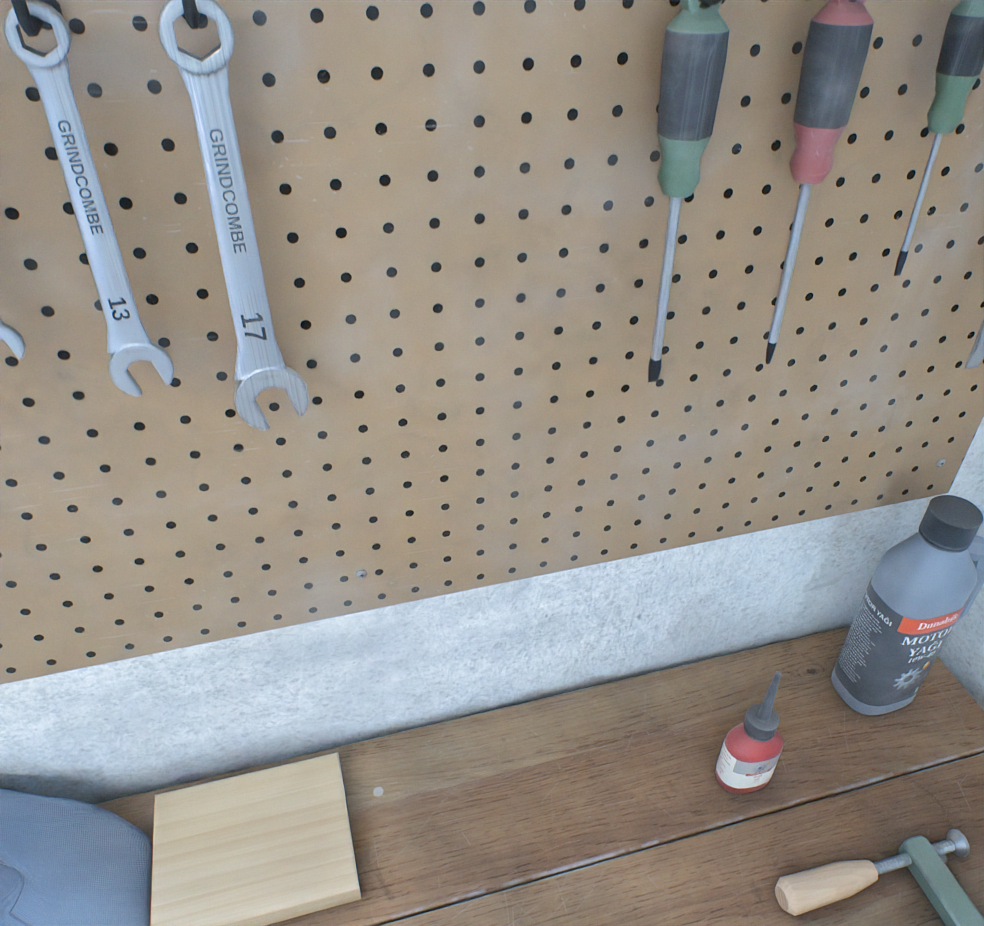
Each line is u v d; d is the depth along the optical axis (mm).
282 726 723
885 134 498
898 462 694
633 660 809
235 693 680
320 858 645
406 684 735
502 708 777
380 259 458
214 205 385
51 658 569
